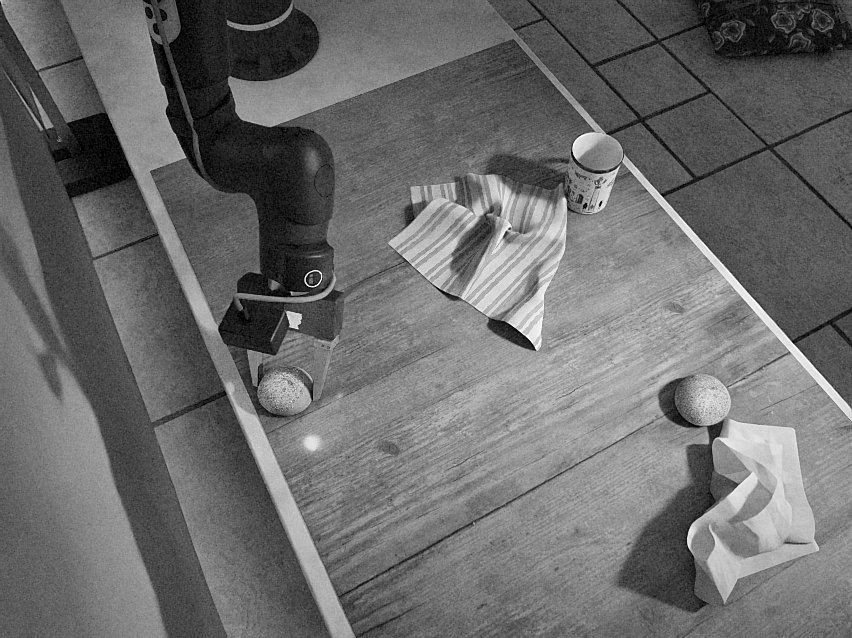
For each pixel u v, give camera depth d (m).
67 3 1.439
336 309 0.912
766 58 2.472
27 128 1.820
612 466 0.958
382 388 1.014
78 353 1.301
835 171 2.215
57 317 1.288
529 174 1.216
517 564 0.894
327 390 1.012
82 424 1.061
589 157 1.160
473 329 1.063
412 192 1.193
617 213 1.174
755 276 2.017
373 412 0.995
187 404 1.813
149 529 1.190
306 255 0.846
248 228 1.155
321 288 0.878
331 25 1.409
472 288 1.098
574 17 2.578
